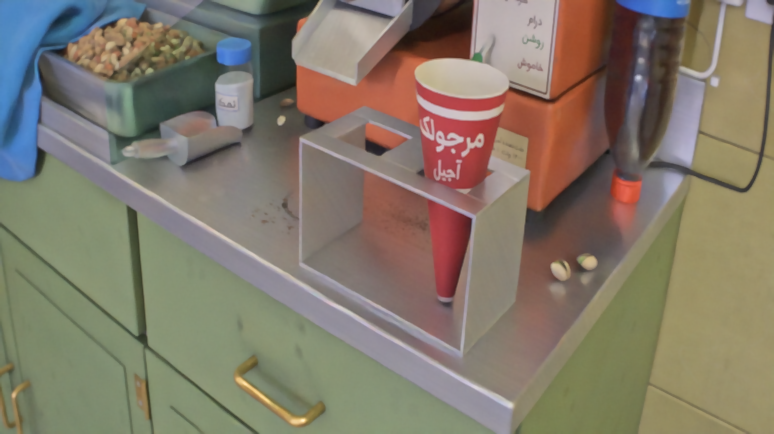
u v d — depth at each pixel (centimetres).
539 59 78.3
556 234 83.5
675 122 99.1
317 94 99.3
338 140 70.8
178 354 93.6
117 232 95.7
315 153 72.9
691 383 108.7
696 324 106.0
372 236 80.0
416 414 69.8
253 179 89.8
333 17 90.9
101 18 109.4
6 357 134.7
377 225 82.8
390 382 70.9
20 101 101.4
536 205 83.2
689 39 96.6
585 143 90.1
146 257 92.6
